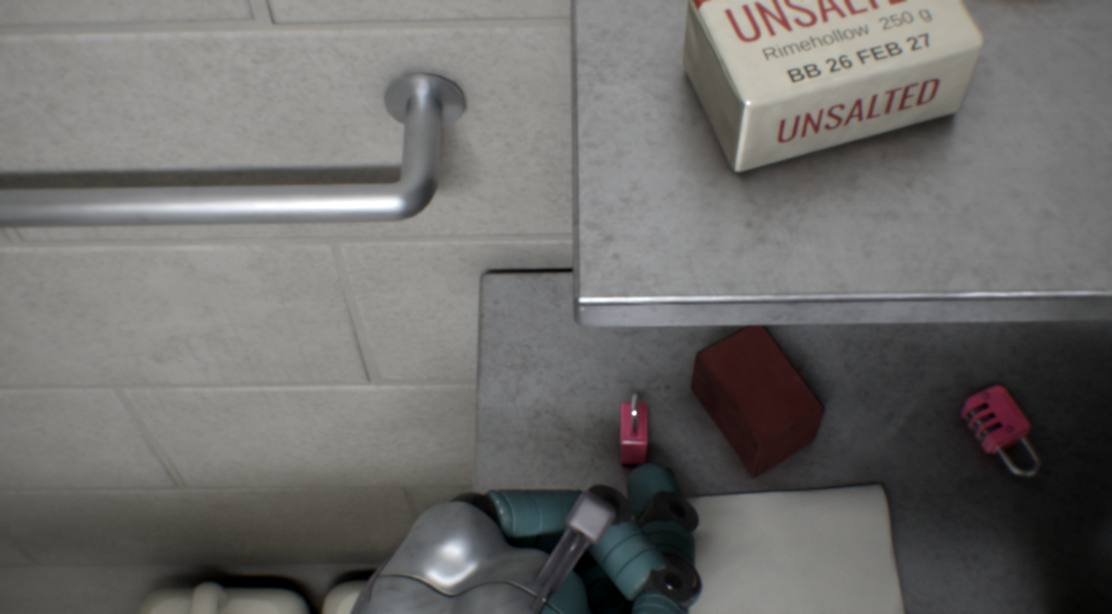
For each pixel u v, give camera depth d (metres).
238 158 0.874
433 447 1.260
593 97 0.562
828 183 0.539
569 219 0.937
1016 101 0.557
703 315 0.523
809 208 0.533
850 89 0.512
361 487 1.346
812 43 0.514
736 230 0.529
